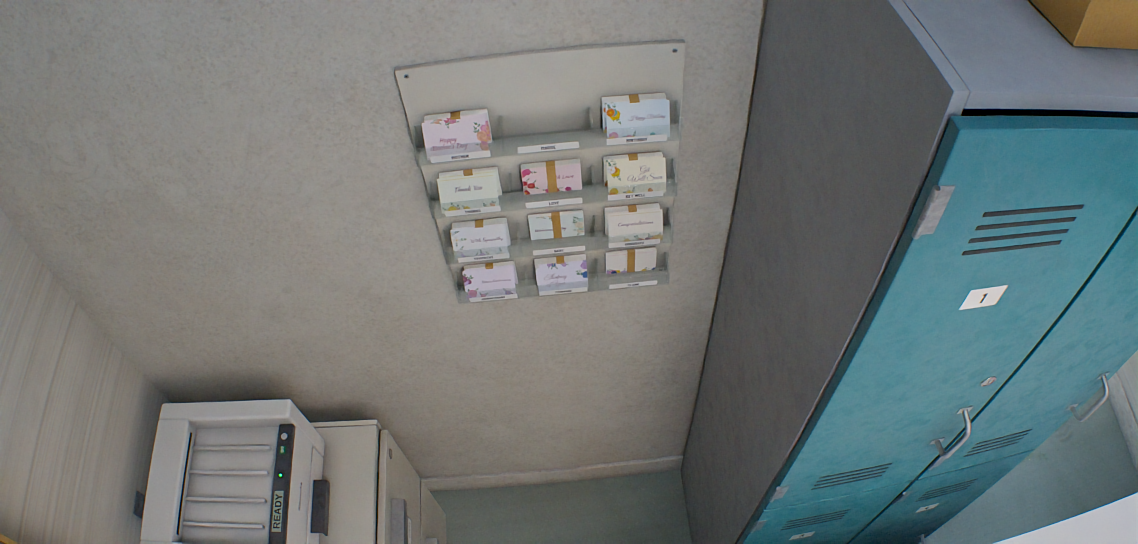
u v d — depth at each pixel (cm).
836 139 69.6
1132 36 48.9
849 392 78.6
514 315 139.4
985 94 45.4
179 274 119.2
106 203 101.9
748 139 104.0
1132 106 46.5
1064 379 88.0
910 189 54.5
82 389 120.9
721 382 141.6
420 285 128.9
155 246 112.2
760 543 133.4
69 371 117.0
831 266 75.3
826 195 74.6
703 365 163.1
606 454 200.5
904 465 105.6
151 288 121.5
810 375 85.4
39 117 84.7
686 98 99.7
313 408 164.6
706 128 104.6
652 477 212.5
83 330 124.2
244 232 112.4
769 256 99.7
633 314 143.0
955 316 67.4
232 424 129.9
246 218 109.7
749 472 121.6
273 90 90.2
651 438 194.2
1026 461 203.8
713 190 115.8
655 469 211.2
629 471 210.3
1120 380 207.7
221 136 95.1
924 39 49.2
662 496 208.5
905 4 52.6
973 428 97.1
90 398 123.4
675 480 211.5
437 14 84.5
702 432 168.6
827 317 77.9
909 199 54.9
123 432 134.4
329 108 94.3
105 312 126.2
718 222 122.5
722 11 87.9
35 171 93.0
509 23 86.9
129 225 107.0
